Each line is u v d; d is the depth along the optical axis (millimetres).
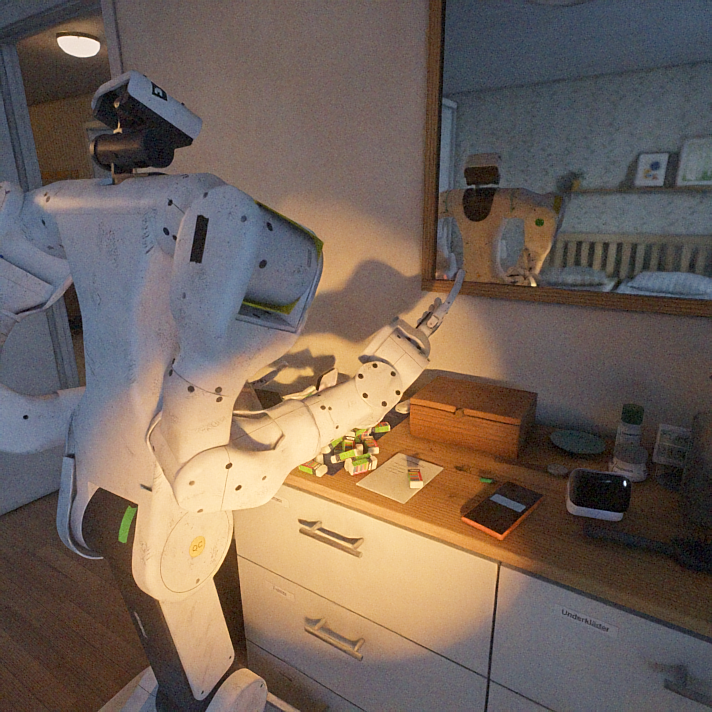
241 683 882
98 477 712
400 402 1302
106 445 690
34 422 729
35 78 4240
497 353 1199
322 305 1447
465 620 845
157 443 612
